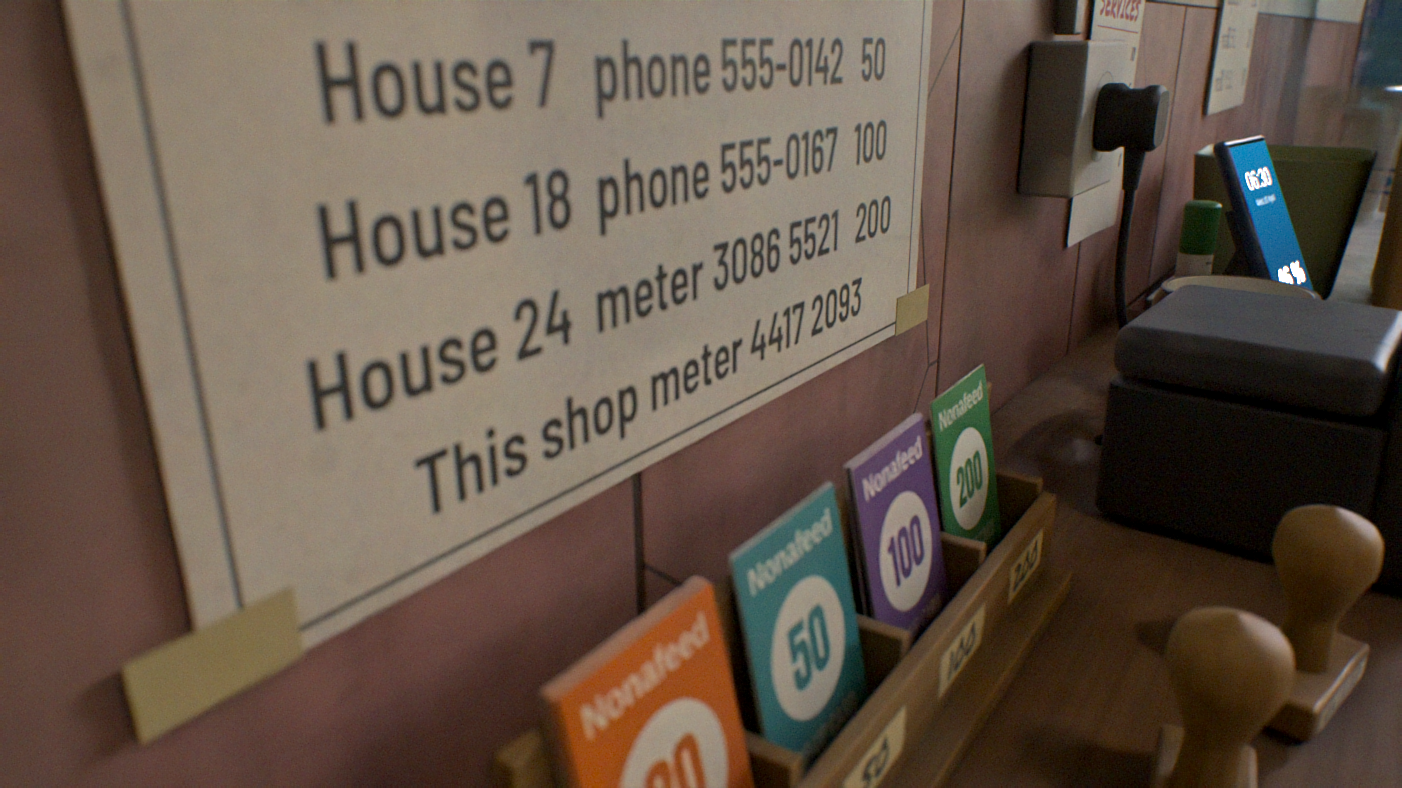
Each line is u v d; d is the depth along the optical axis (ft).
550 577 0.960
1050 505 1.277
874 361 1.482
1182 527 1.427
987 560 1.135
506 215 0.810
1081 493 1.601
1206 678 0.816
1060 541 1.448
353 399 0.722
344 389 0.714
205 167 0.603
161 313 0.598
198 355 0.621
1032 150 1.823
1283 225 2.172
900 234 1.446
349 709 0.787
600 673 0.666
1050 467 1.700
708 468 1.159
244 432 0.656
